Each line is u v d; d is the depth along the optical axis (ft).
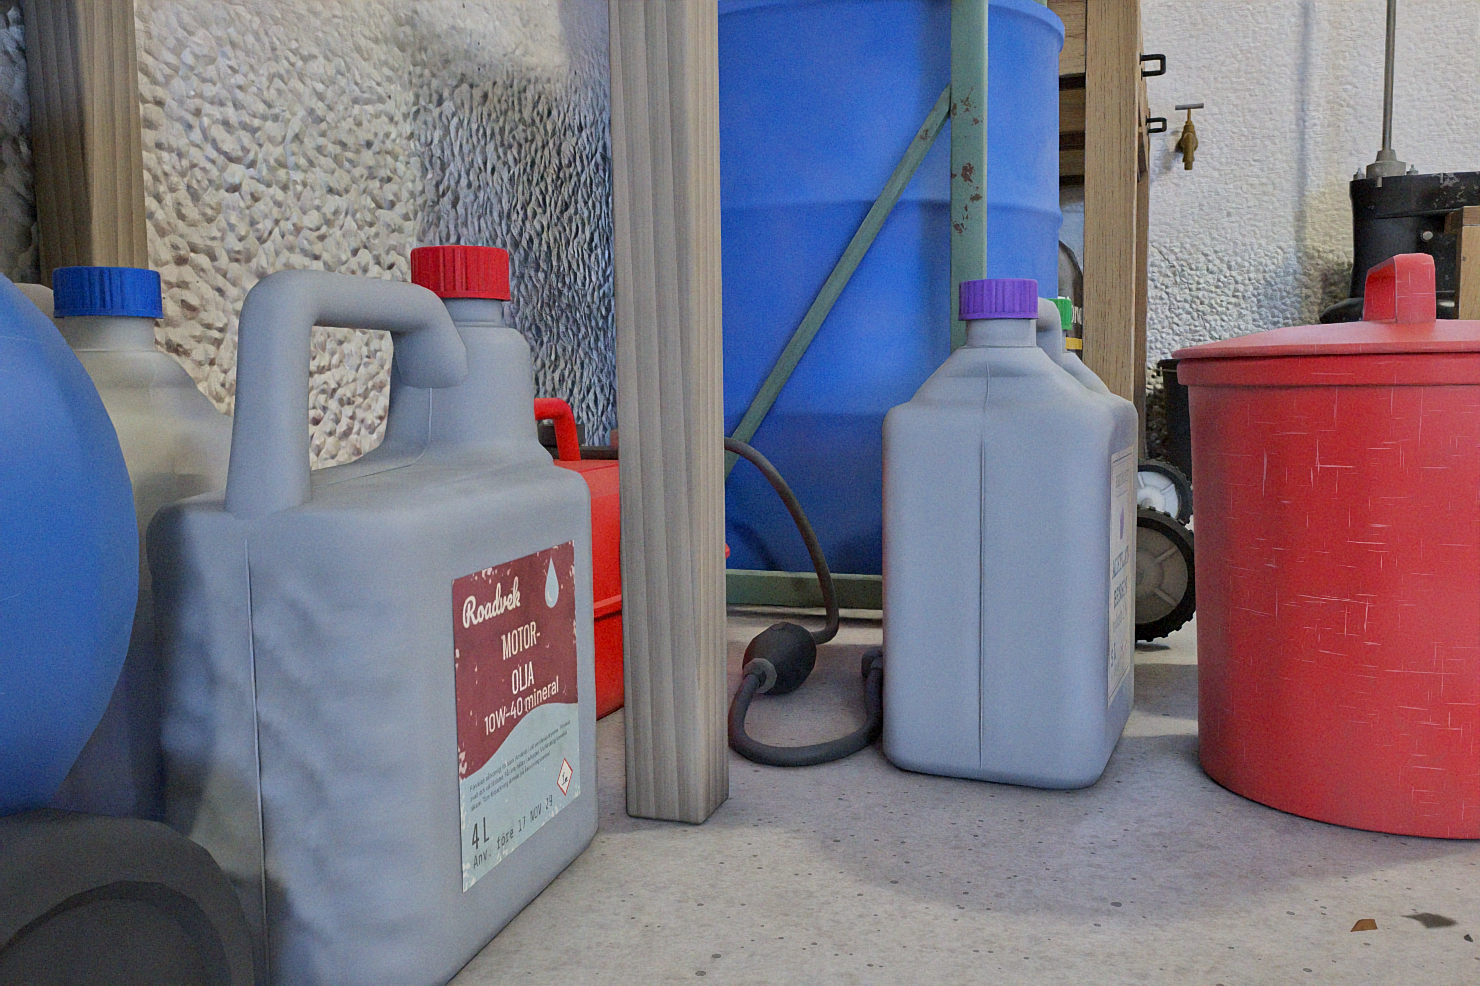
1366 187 7.985
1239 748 2.218
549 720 1.832
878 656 3.093
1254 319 9.000
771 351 4.081
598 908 1.804
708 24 2.078
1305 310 8.869
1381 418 1.958
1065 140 7.304
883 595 2.388
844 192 3.951
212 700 1.482
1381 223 7.986
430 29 3.832
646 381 2.076
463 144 4.026
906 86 3.933
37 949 0.946
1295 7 8.707
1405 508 1.962
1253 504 2.137
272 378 1.446
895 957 1.639
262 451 1.441
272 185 3.171
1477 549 1.941
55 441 1.046
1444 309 7.851
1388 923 1.720
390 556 1.427
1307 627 2.072
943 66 3.954
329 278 1.533
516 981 1.589
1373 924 1.714
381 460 1.821
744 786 2.329
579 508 1.923
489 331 1.870
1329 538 2.031
